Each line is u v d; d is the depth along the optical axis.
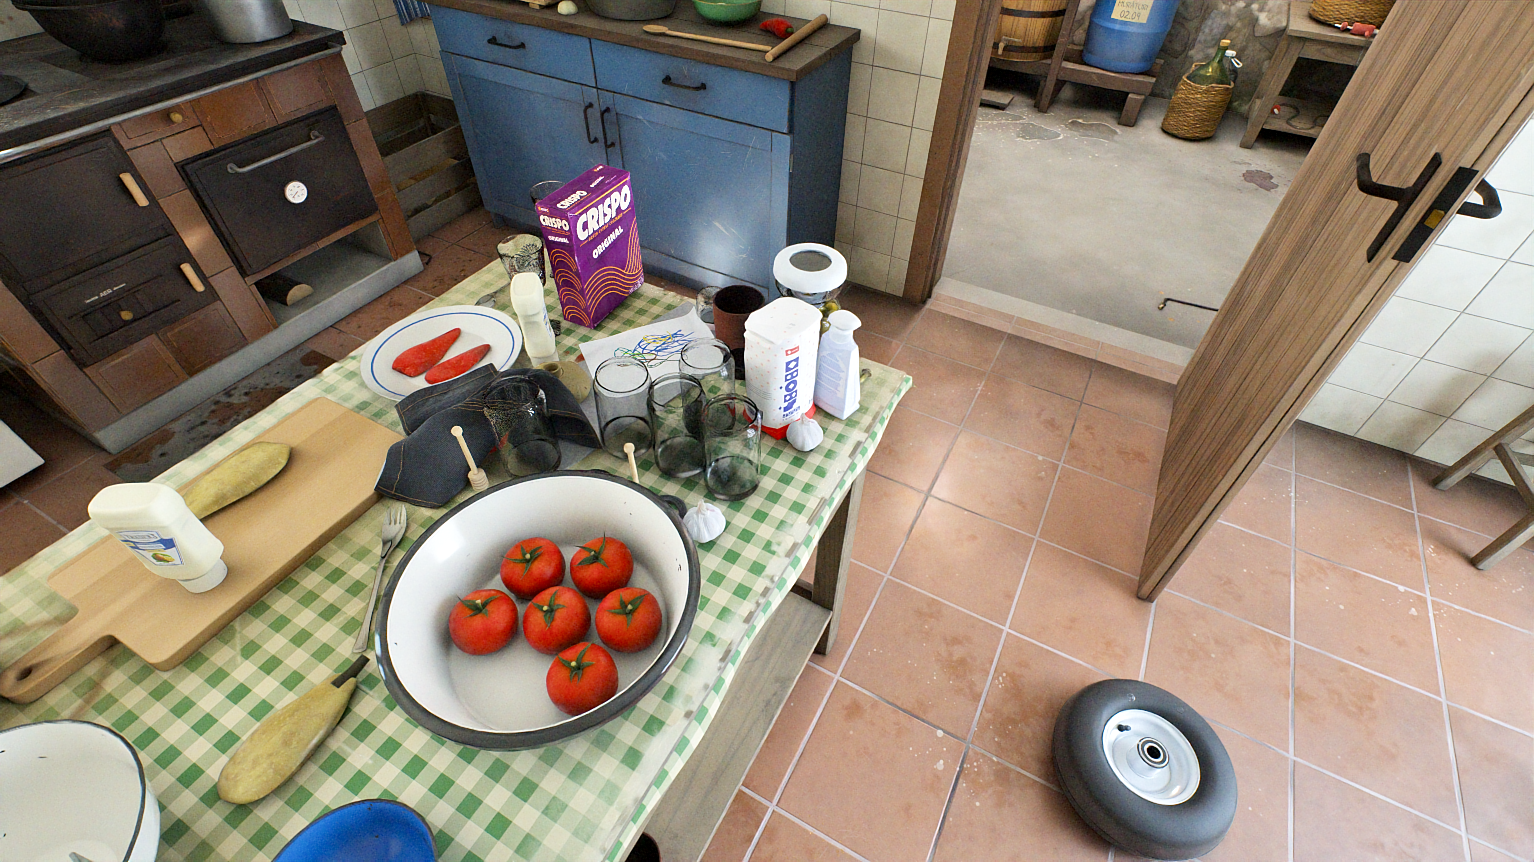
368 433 0.964
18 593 0.801
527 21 2.110
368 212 2.348
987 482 1.959
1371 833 1.347
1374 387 2.007
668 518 0.774
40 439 1.994
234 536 0.839
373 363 1.073
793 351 0.904
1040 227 2.985
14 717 0.702
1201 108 3.541
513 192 2.664
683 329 1.170
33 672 0.715
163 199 1.846
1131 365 2.339
